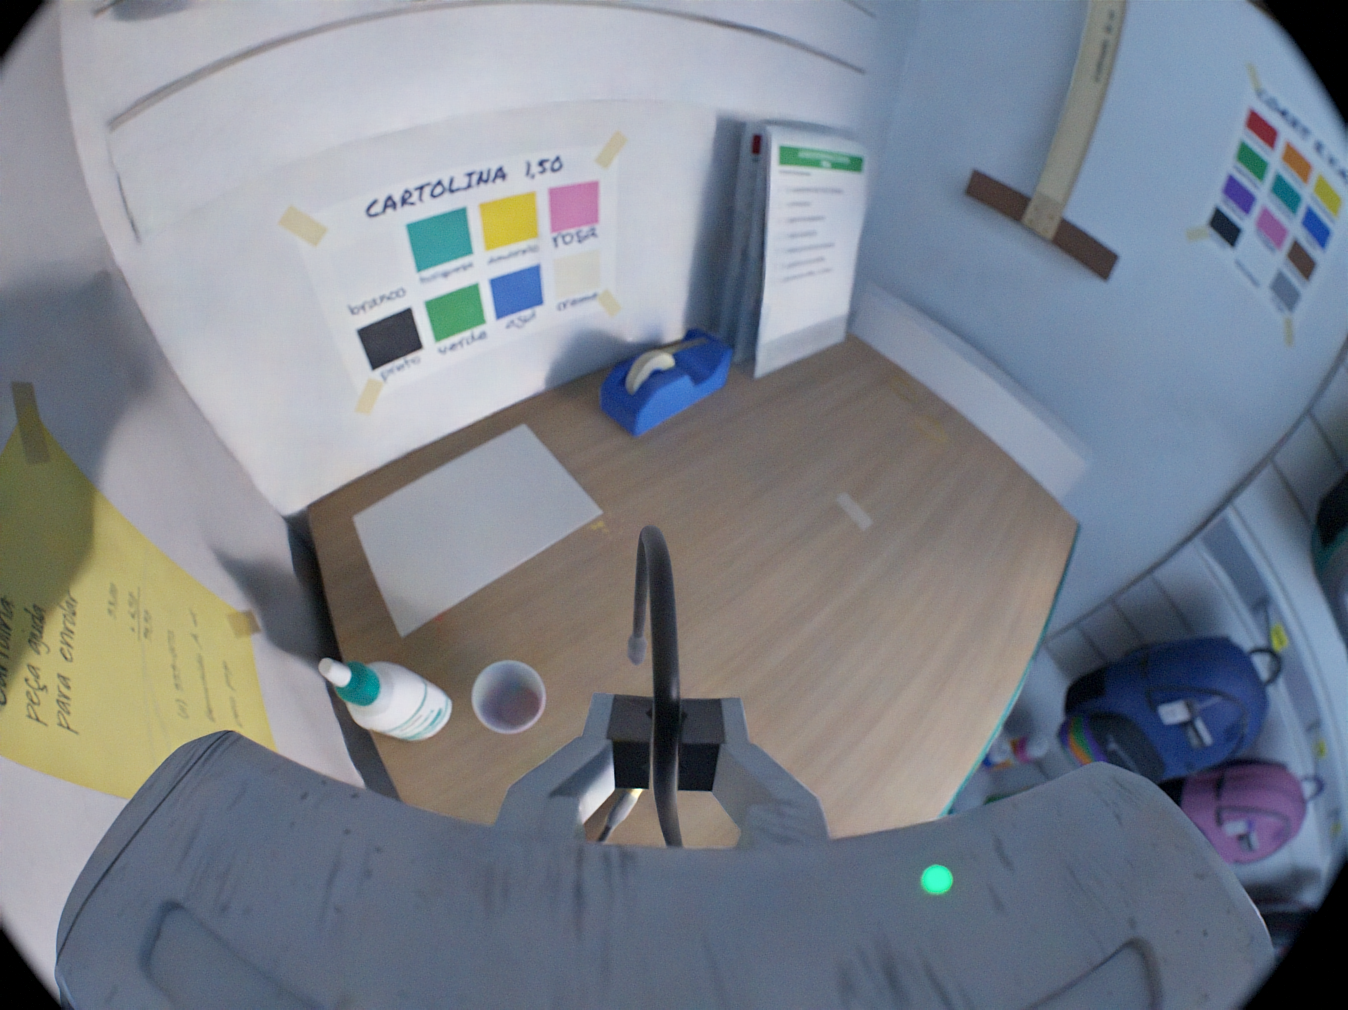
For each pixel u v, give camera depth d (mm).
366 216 251
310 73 134
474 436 452
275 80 121
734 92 327
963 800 705
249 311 230
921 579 376
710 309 589
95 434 101
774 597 360
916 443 496
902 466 468
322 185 210
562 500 406
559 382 515
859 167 429
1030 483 474
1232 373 219
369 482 404
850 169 422
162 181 109
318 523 368
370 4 120
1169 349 305
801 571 377
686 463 446
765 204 406
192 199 135
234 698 157
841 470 456
